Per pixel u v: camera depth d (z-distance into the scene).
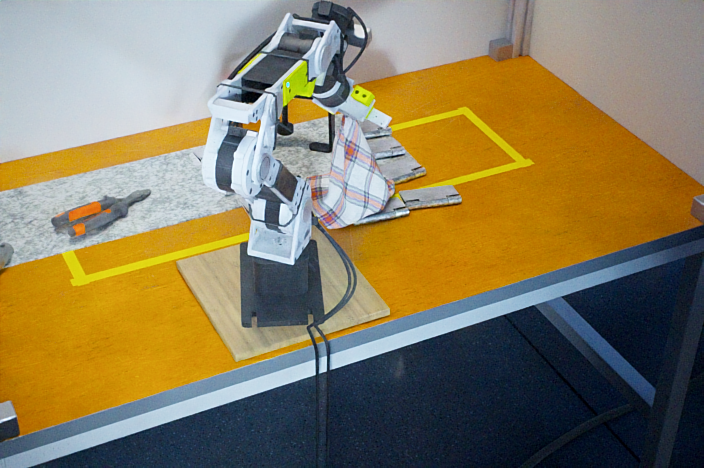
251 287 1.878
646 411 2.440
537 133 2.325
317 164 2.215
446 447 2.619
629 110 2.321
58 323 1.837
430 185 2.169
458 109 2.398
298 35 1.743
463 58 2.569
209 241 2.017
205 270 1.928
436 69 2.536
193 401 1.769
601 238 2.042
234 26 2.271
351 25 1.871
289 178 1.720
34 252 1.979
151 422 1.754
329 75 1.808
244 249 1.960
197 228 2.048
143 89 2.256
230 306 1.854
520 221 2.080
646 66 2.240
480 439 2.641
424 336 1.925
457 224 2.070
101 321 1.842
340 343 1.830
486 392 2.764
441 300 1.897
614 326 2.966
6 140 2.186
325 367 1.859
